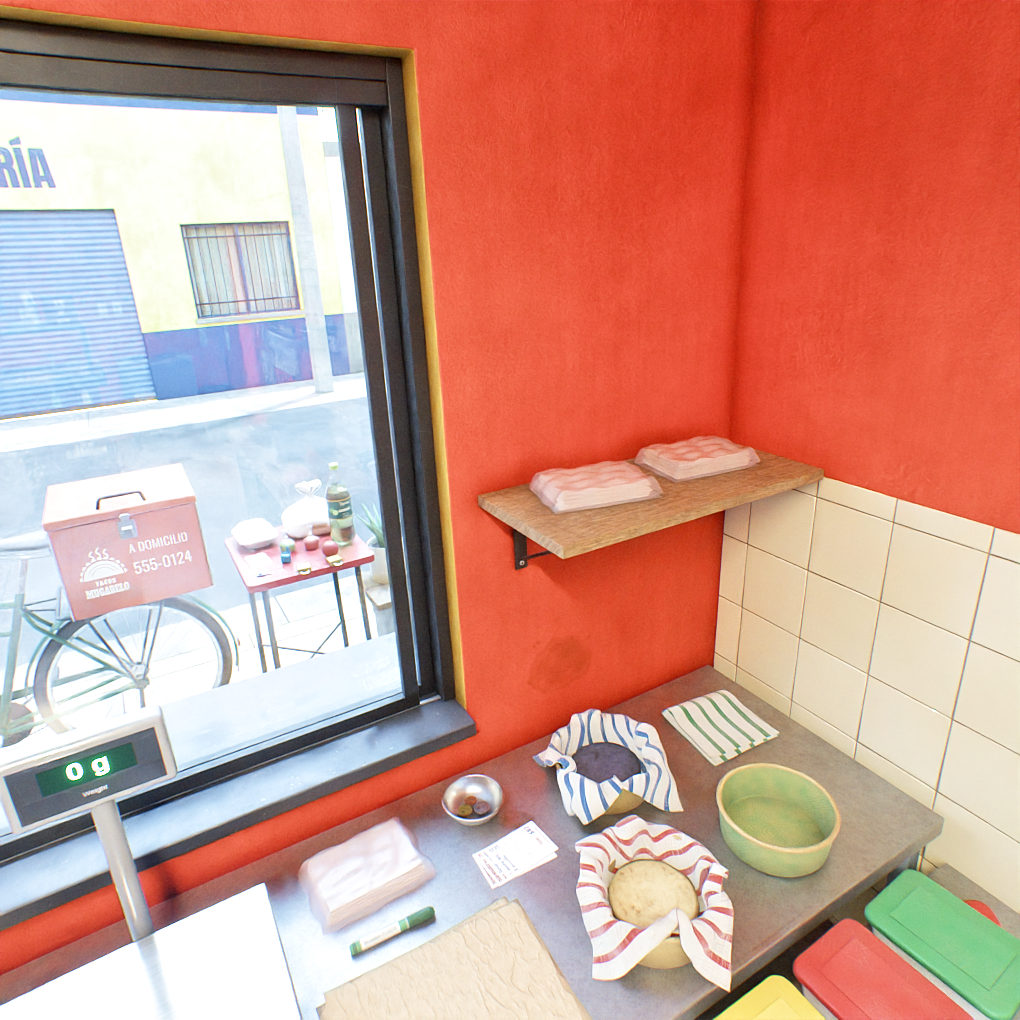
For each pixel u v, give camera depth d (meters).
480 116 1.006
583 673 1.442
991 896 1.148
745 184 1.290
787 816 1.189
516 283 1.111
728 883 1.078
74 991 0.865
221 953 0.899
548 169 1.083
